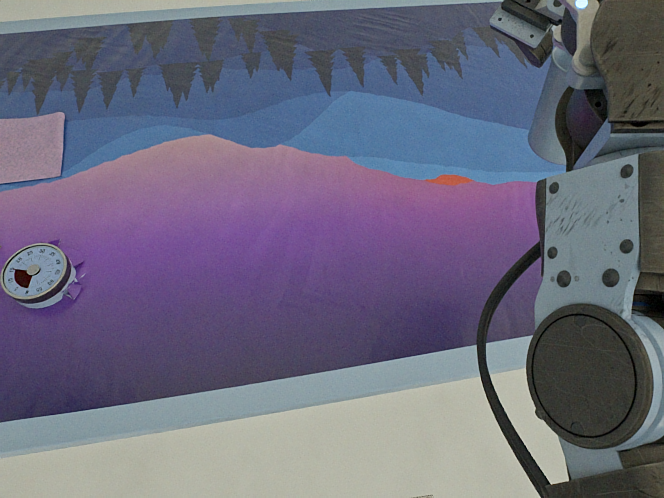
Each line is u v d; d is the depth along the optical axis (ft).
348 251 2.166
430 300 2.064
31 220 2.155
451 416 4.363
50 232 2.127
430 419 4.339
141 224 2.177
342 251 2.164
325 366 1.890
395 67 2.835
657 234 0.571
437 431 4.288
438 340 1.972
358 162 2.439
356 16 3.072
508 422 0.740
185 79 2.682
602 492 0.594
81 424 1.729
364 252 2.168
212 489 3.947
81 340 1.886
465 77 2.826
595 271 0.630
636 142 0.634
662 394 0.554
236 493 3.942
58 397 1.769
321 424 4.264
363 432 4.249
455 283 2.113
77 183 2.275
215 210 2.239
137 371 1.837
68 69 2.676
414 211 2.301
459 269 2.151
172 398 1.796
